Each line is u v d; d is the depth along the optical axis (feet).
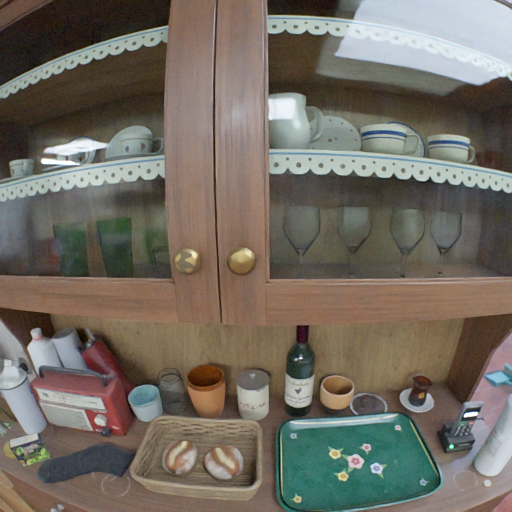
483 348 1.867
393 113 1.762
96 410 1.712
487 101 1.433
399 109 1.750
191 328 2.282
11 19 0.770
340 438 1.892
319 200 1.967
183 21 0.861
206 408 2.037
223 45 0.896
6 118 1.448
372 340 2.259
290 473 1.600
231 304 1.186
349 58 1.271
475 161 1.810
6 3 0.710
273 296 1.170
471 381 1.962
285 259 2.094
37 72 1.007
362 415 2.043
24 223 1.972
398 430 1.891
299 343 2.043
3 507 2.037
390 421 1.997
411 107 1.738
